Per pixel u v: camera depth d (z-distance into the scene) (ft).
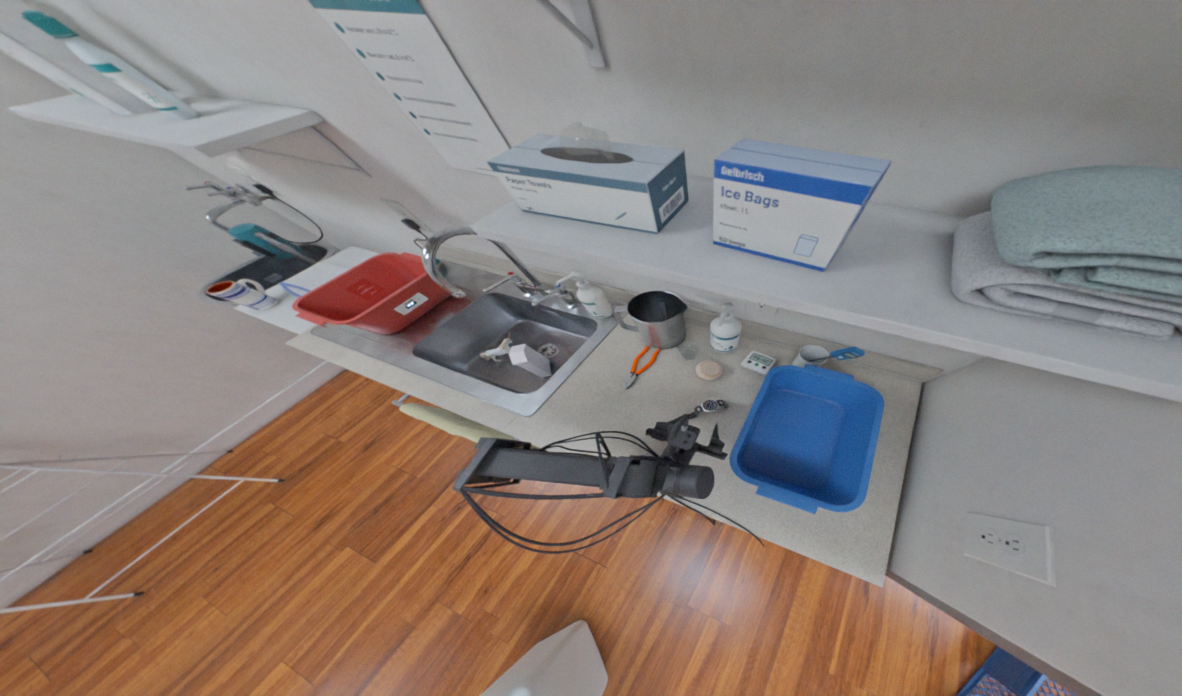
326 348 2.906
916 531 1.823
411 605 3.963
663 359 2.717
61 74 1.840
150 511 4.715
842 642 3.641
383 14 1.268
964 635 3.643
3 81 2.824
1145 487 0.984
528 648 3.694
